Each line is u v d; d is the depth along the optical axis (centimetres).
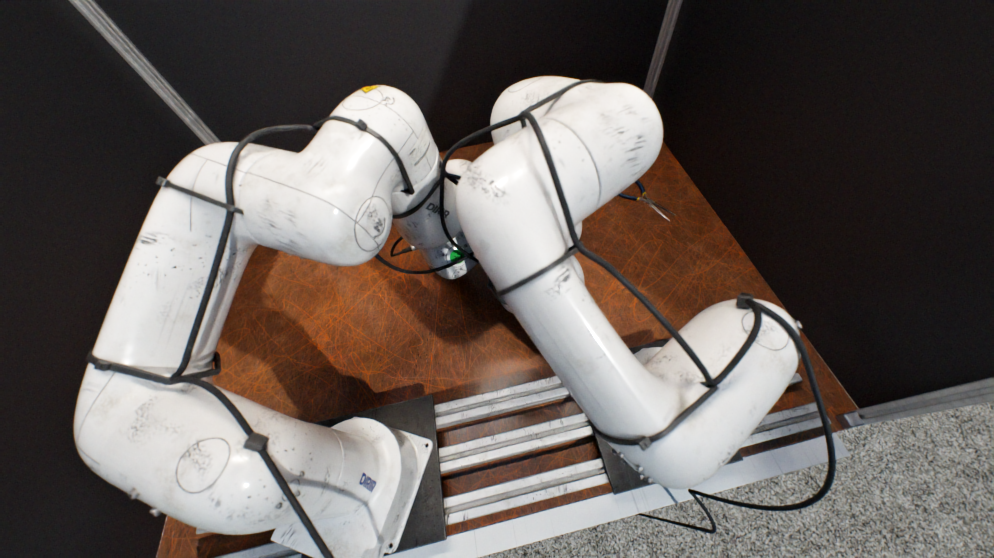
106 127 51.2
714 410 22.1
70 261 43.1
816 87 46.7
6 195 38.5
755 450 48.4
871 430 116.5
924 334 40.8
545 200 20.9
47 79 44.9
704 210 71.8
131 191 52.9
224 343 61.6
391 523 39.2
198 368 28.8
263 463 23.0
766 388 23.3
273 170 24.2
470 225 22.1
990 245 34.0
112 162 51.0
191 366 28.2
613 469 45.0
